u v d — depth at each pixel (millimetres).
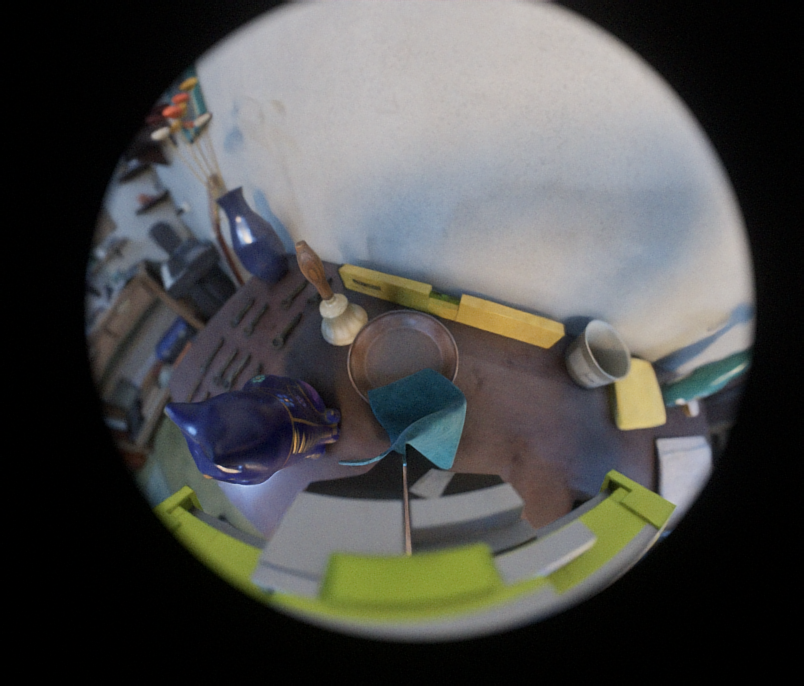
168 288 355
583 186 122
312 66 90
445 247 258
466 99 106
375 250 316
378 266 347
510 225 194
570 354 225
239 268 824
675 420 129
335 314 232
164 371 631
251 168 236
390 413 181
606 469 127
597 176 107
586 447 155
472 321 274
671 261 106
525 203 166
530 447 170
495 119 113
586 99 62
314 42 64
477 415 201
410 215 237
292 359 242
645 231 110
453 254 262
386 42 70
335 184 230
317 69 94
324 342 263
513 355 251
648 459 111
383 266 342
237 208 211
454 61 78
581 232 157
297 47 66
